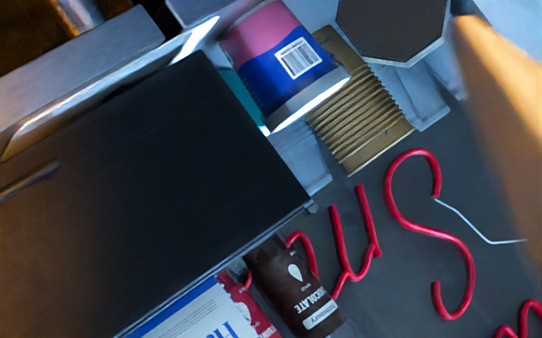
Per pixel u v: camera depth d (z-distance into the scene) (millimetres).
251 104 1379
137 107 1022
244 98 1364
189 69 1058
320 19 1529
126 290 956
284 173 1061
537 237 95
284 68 1143
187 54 1135
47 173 929
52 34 1216
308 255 1786
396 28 1331
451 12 1717
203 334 1059
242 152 1050
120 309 948
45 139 974
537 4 1304
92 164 984
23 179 916
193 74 1058
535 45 1343
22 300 915
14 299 913
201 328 1061
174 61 1124
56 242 945
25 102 943
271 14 1155
